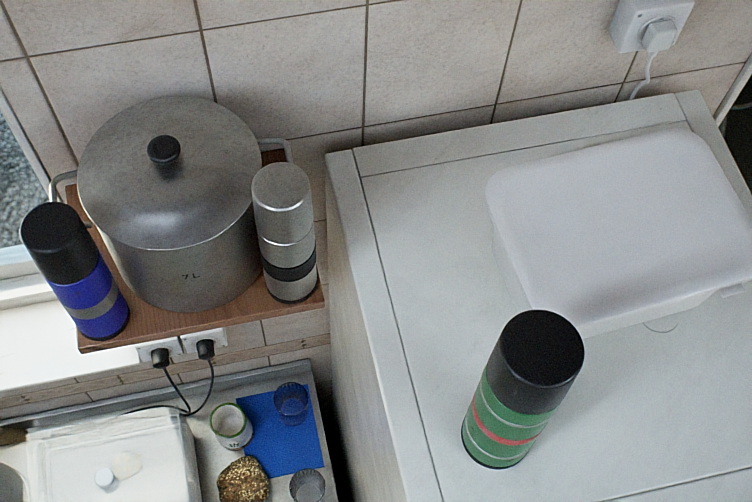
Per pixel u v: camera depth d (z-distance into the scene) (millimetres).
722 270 1070
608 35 1266
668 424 1125
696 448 1111
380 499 1438
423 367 1156
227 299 1192
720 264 1075
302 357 2100
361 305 1198
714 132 1342
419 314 1191
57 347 1886
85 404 2043
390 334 1177
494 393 905
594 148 1150
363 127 1335
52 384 1917
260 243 1089
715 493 1085
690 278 1065
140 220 1032
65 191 1286
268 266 1123
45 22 1014
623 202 1114
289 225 1019
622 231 1094
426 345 1170
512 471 1093
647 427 1123
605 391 1145
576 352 850
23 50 1047
